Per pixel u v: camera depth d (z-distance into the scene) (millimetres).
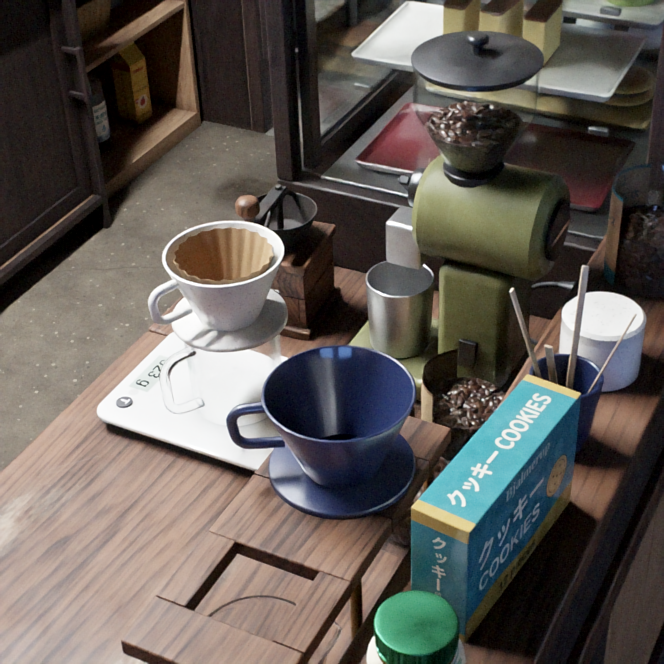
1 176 2966
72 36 3035
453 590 877
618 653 1670
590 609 1113
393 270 1376
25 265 3172
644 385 1125
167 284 1201
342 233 1531
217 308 1212
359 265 1546
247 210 1317
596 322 1101
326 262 1461
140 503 1242
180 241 1257
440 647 801
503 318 1257
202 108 3802
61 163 3158
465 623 889
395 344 1353
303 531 951
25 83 2961
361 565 923
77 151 3191
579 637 1089
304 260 1399
